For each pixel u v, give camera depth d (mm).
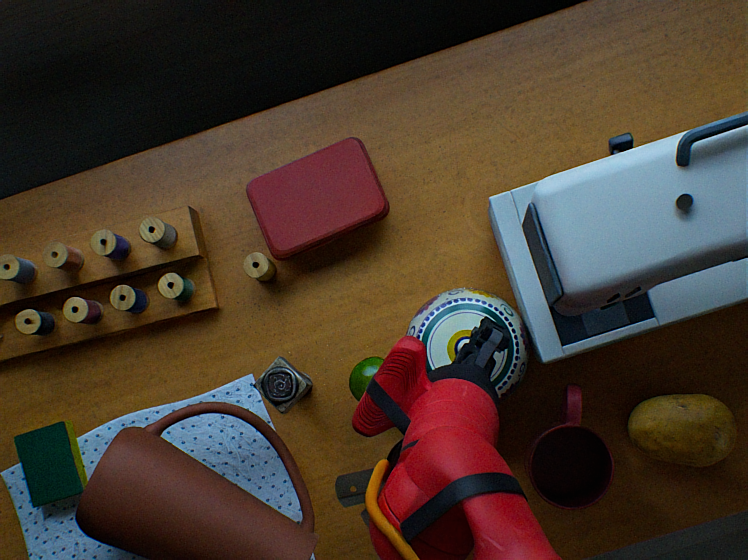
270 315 1185
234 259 1194
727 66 1159
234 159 1204
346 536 1155
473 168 1177
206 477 1099
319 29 1479
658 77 1165
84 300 1141
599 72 1172
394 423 860
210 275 1185
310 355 1176
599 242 861
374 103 1194
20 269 1128
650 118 1162
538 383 1149
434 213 1176
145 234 1112
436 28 1623
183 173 1209
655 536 1124
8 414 1205
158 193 1210
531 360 1152
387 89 1194
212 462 1176
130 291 1135
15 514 1194
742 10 1162
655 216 858
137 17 1262
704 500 1122
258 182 1153
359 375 1123
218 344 1188
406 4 1488
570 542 1131
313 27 1465
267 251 1191
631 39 1172
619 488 1131
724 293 1054
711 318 1137
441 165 1180
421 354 877
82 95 1447
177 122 1678
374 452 1160
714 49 1162
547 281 925
